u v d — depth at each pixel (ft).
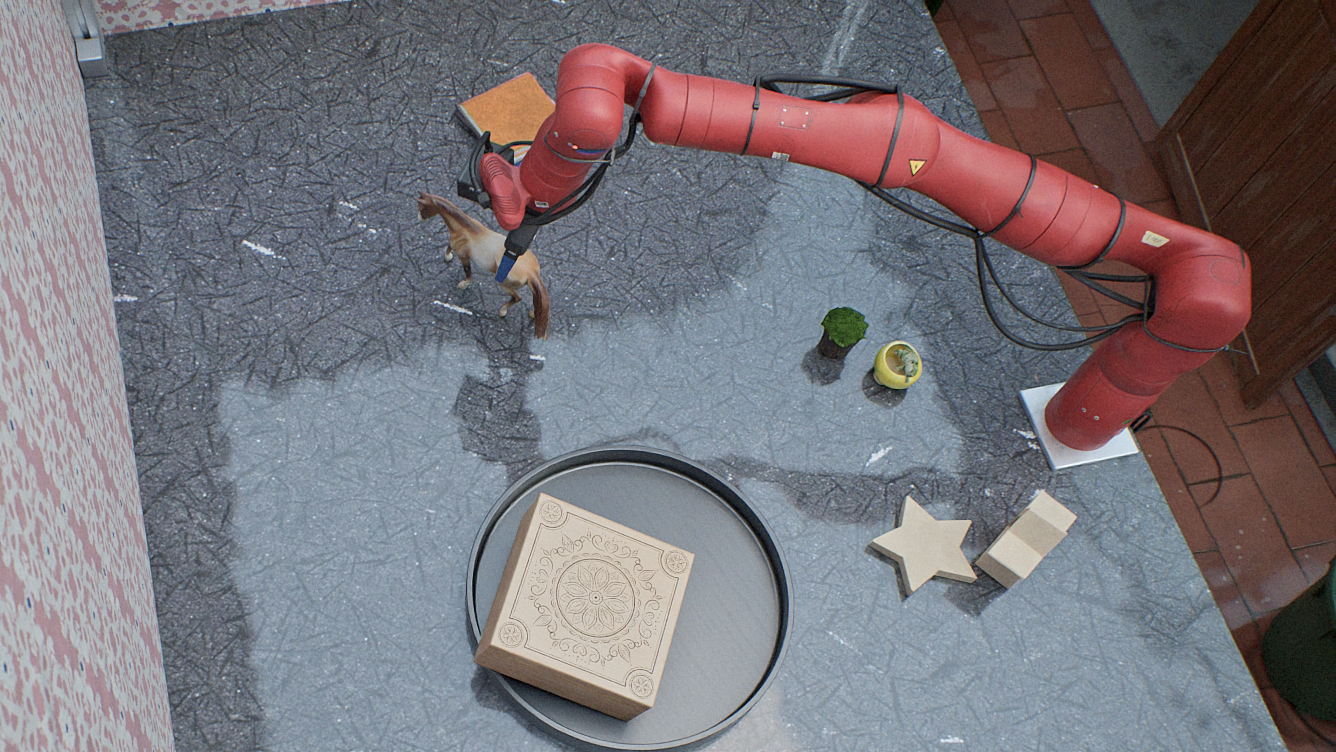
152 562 5.106
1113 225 4.369
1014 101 9.680
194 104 6.040
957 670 5.020
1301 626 7.442
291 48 6.195
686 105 4.126
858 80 4.183
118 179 5.854
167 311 5.578
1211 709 4.986
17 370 3.320
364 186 5.877
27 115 4.272
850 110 4.113
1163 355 4.708
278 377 5.461
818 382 5.527
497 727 4.876
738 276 5.737
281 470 5.285
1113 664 5.049
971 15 10.017
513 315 5.620
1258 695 5.014
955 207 4.468
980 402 5.510
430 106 6.076
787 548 5.209
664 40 6.283
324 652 4.976
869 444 5.413
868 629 5.078
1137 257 4.582
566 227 5.817
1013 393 5.533
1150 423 8.588
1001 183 4.340
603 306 5.652
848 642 5.054
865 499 5.308
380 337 5.556
